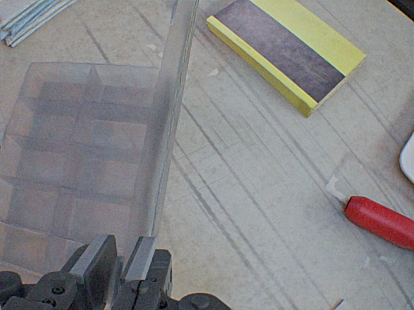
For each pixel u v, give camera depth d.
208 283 0.327
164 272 0.122
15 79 0.414
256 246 0.339
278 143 0.375
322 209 0.349
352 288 0.320
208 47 0.419
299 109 0.385
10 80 0.414
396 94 0.393
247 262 0.333
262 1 0.421
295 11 0.416
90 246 0.130
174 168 0.368
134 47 0.422
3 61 0.426
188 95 0.396
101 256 0.126
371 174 0.360
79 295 0.105
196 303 0.093
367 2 0.447
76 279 0.110
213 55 0.414
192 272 0.331
